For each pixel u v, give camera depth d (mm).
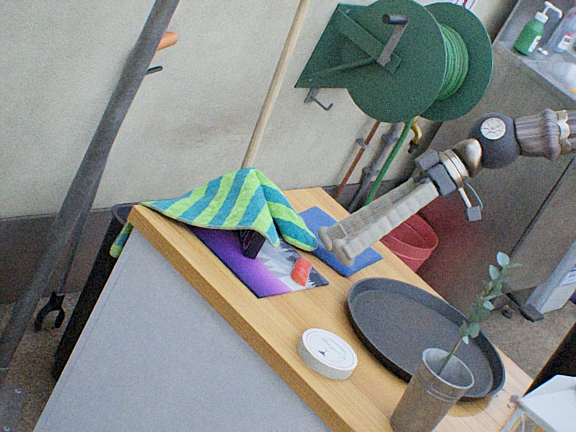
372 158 4109
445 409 1837
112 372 2142
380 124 3998
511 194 4016
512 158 2124
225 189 2172
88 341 2173
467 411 2016
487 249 4085
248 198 2115
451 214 4158
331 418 1848
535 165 3956
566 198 4019
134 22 2880
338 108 3755
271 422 1932
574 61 4253
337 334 2027
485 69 3440
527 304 4273
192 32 3048
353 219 2179
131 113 3087
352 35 3386
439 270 4203
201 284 1987
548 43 4124
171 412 2063
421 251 4025
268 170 3706
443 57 3240
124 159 3187
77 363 2195
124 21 2854
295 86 3509
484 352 2196
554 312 4732
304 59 3460
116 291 2121
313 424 1882
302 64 3469
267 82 3408
